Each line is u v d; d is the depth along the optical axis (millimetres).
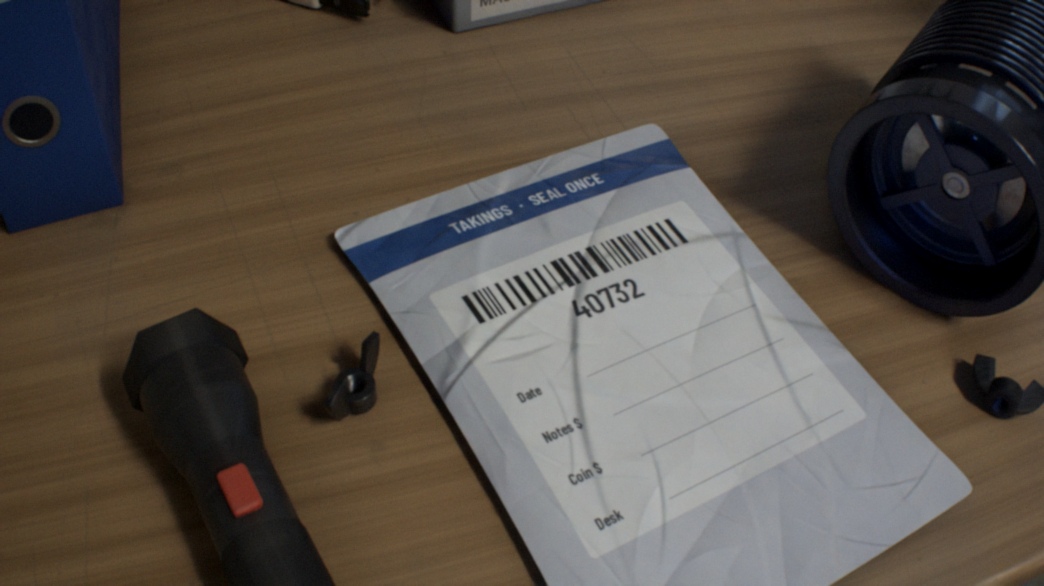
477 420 391
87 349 415
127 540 358
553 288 431
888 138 446
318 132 508
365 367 400
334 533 366
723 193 489
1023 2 431
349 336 425
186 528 363
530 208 465
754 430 389
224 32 566
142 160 493
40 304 430
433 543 365
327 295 439
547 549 357
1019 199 414
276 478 348
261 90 530
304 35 564
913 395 415
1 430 385
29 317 425
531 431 386
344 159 496
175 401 350
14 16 377
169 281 441
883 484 378
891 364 425
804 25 591
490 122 517
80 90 417
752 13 595
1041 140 380
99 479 374
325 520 369
